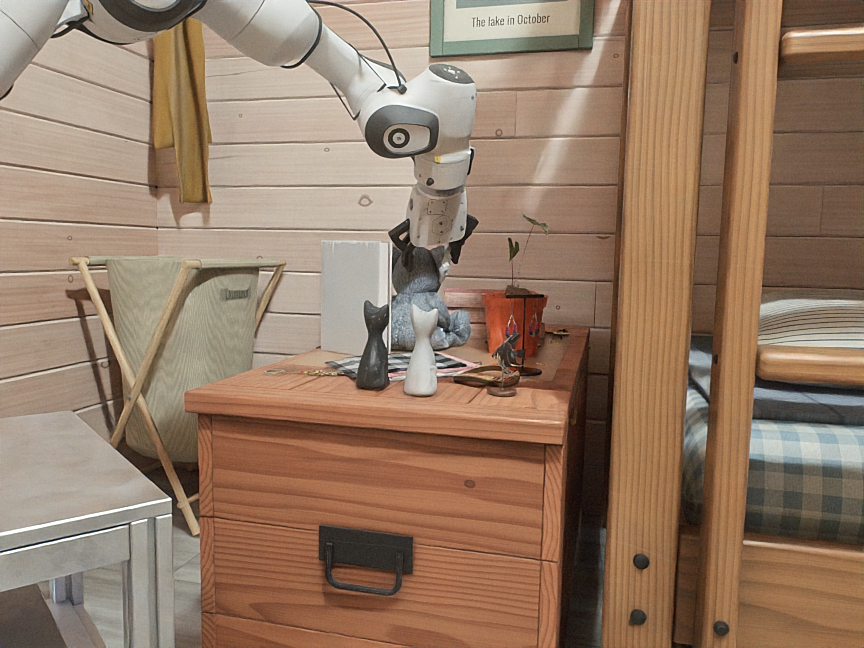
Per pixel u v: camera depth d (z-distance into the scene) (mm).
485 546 791
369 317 887
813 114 1579
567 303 1762
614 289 1643
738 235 598
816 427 748
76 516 637
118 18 737
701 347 1308
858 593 662
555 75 1714
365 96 1031
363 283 1137
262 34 861
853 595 664
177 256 1960
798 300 1036
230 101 1948
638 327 679
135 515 666
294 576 858
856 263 1587
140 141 1957
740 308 603
